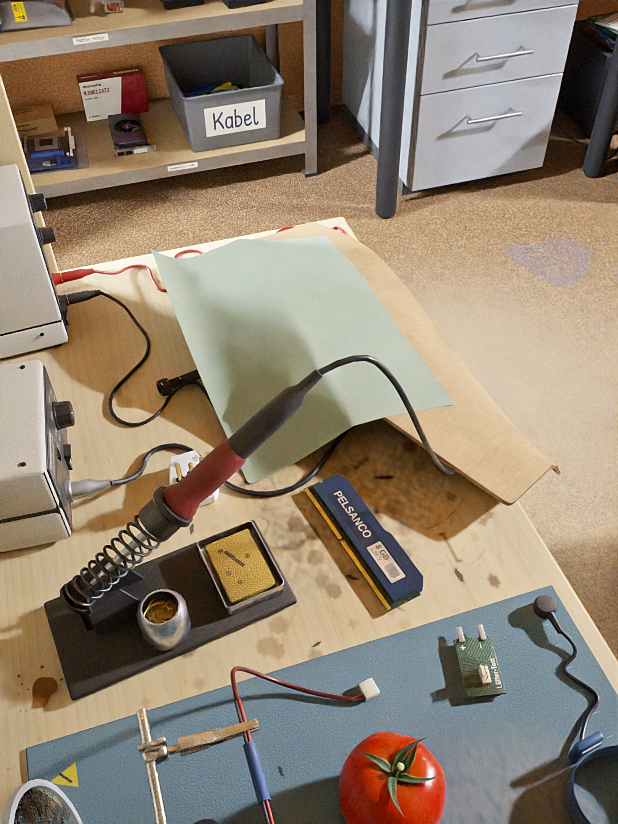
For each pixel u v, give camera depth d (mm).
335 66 2678
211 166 2328
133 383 785
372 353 767
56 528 642
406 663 586
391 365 758
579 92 2566
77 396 774
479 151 2274
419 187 2297
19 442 610
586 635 603
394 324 808
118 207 2347
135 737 551
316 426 710
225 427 734
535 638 599
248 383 750
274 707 565
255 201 2363
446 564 645
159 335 833
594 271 2129
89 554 654
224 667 587
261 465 710
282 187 2413
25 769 540
